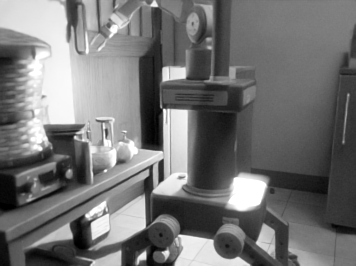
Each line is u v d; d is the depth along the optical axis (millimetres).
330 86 2343
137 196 2404
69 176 1067
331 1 2238
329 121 2390
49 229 1010
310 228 1999
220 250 1095
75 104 1761
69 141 1311
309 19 2309
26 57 942
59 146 1312
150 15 2388
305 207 2279
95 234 1506
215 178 1195
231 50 2545
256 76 2514
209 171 1189
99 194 1207
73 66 1725
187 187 1259
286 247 1398
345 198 1871
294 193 2513
